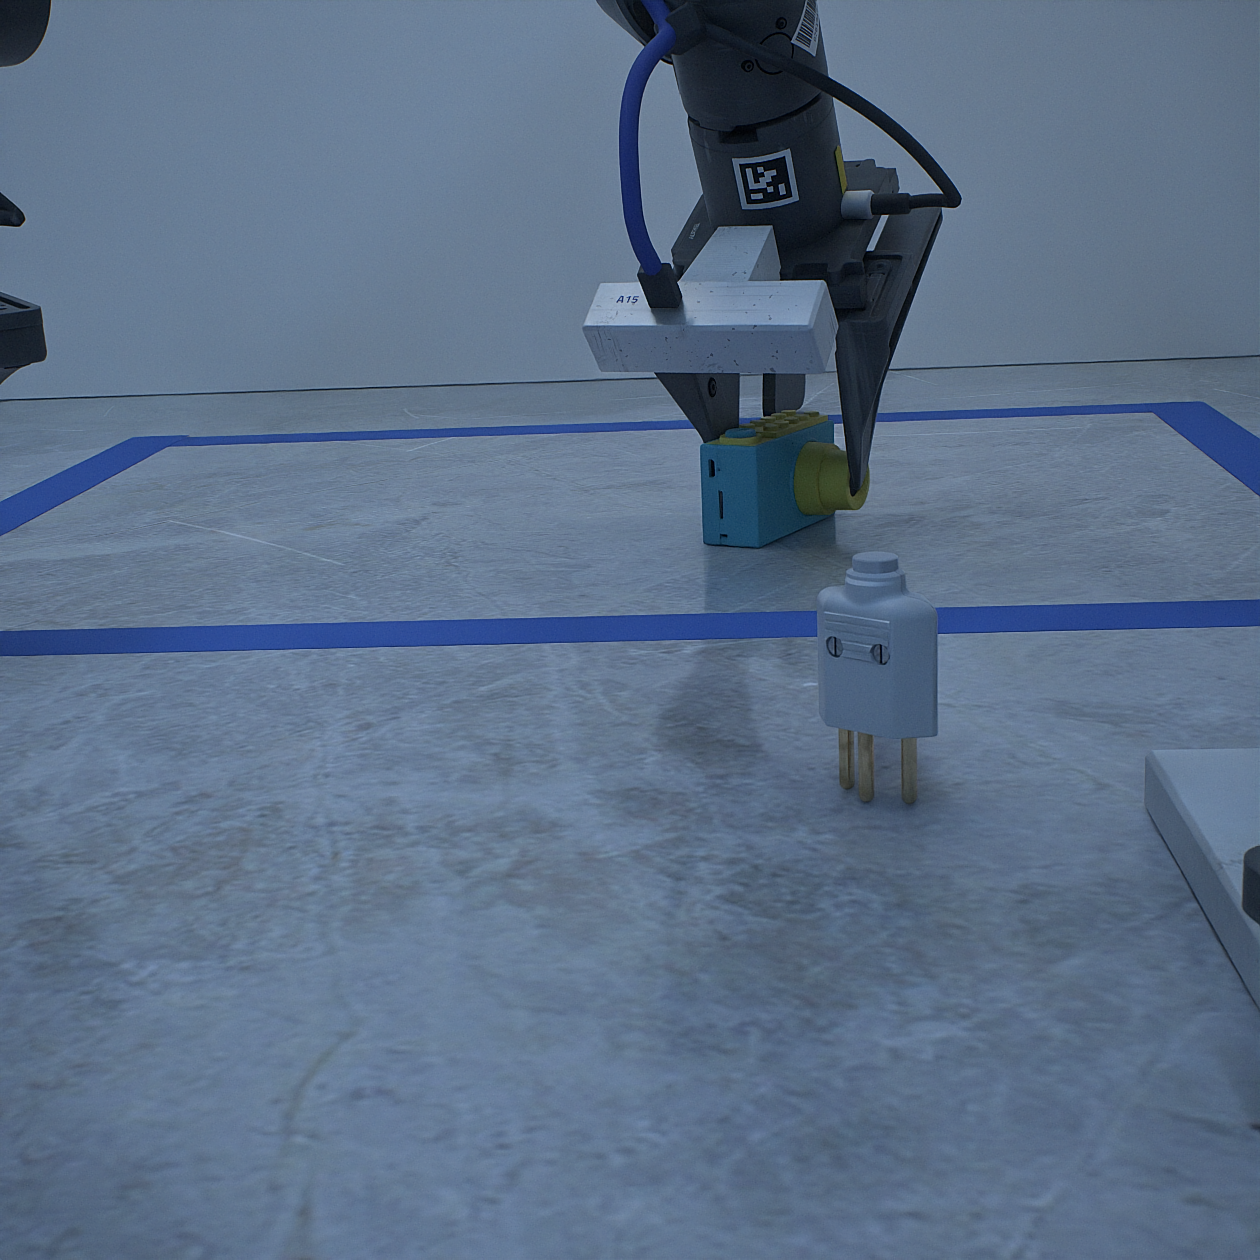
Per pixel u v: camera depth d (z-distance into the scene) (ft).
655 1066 1.129
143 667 2.075
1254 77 4.134
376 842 1.516
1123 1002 1.185
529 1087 1.111
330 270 4.384
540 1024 1.190
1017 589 2.246
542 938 1.318
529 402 4.081
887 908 1.343
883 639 1.494
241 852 1.508
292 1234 0.972
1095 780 1.585
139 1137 1.076
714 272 2.293
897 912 1.335
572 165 4.283
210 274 4.406
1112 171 4.205
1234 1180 0.983
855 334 2.378
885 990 1.215
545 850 1.483
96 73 4.305
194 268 4.405
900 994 1.209
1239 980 1.208
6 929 1.378
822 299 2.200
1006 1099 1.073
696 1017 1.190
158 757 1.759
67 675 2.056
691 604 2.245
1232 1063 1.103
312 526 2.822
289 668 2.044
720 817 1.537
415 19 4.225
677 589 2.323
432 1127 1.071
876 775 1.621
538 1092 1.105
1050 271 4.270
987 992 1.206
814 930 1.311
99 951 1.332
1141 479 2.894
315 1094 1.115
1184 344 4.291
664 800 1.583
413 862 1.470
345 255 4.372
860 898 1.362
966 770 1.623
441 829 1.539
